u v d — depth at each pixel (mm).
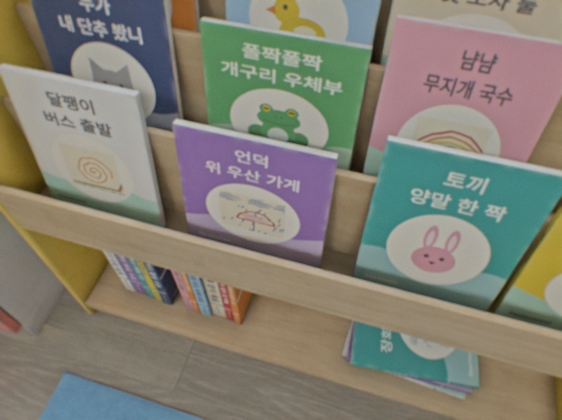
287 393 926
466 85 508
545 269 548
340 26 576
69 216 649
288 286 618
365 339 893
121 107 570
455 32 473
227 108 624
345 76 543
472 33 469
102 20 587
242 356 972
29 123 641
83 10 585
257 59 561
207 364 961
